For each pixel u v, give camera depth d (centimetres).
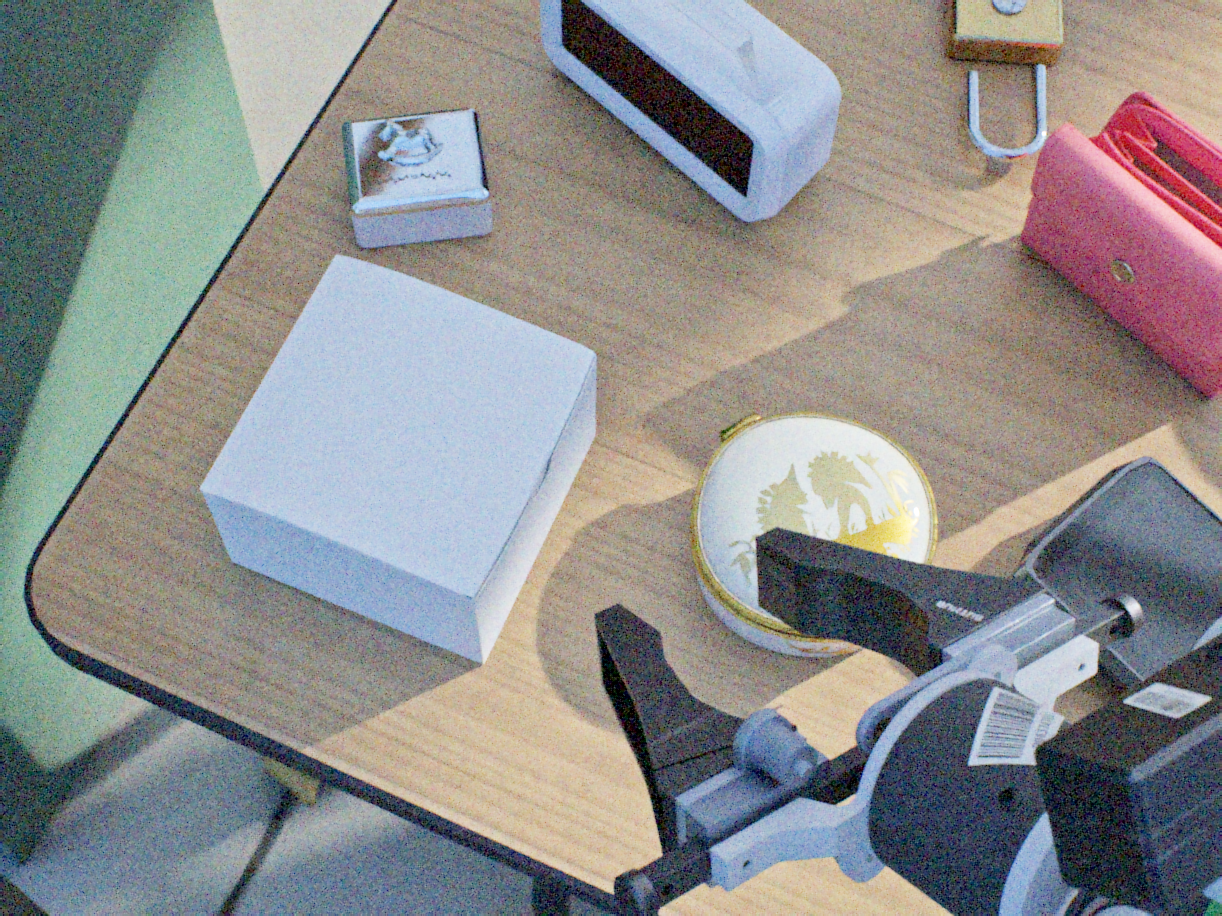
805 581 55.1
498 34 79.5
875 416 72.0
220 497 63.0
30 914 100.2
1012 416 72.1
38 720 130.1
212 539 69.2
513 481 63.0
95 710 139.0
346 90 78.1
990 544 69.8
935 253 75.3
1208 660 36.3
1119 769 33.1
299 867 138.5
